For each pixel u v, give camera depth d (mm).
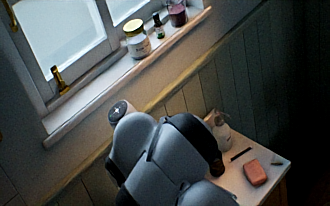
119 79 1194
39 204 1101
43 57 1138
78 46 1209
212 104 1554
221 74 1541
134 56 1240
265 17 1647
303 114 2180
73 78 1211
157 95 1329
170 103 1377
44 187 1119
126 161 698
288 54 1871
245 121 1767
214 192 578
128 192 626
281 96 1940
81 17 1188
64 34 1164
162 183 613
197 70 1421
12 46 1031
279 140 2060
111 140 1221
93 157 1186
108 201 1297
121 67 1244
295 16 1820
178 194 596
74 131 1139
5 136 993
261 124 1877
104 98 1161
